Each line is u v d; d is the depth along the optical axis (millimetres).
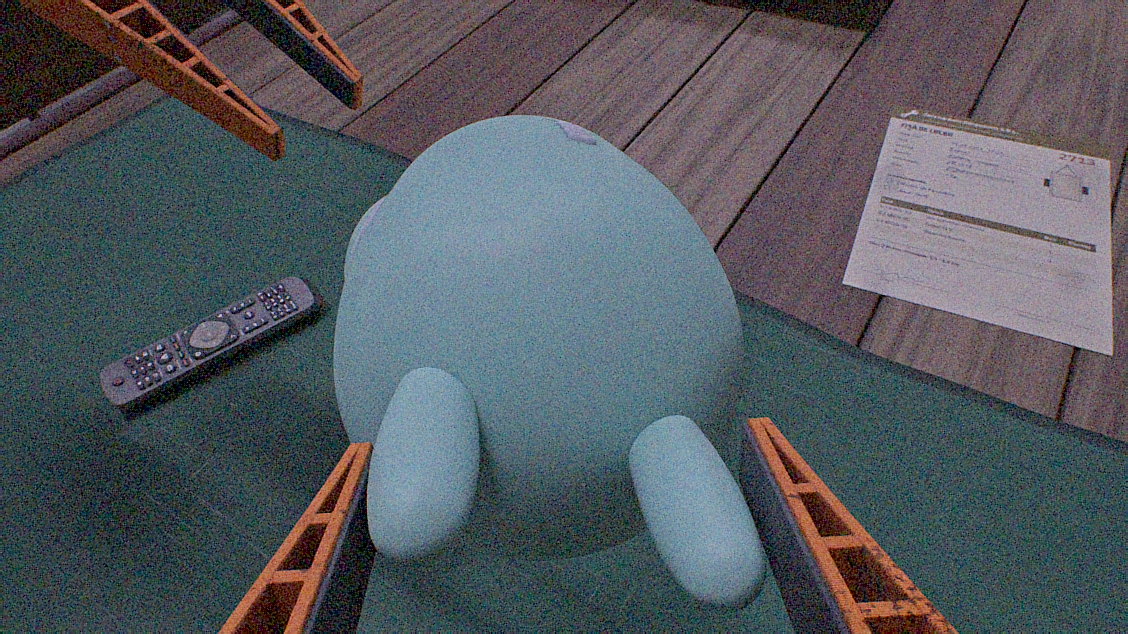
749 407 581
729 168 776
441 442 123
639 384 155
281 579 107
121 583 511
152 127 869
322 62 256
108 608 500
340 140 836
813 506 120
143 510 547
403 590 499
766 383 595
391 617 488
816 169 769
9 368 641
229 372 627
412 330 155
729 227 722
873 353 612
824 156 782
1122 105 816
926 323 630
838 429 565
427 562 113
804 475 122
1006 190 733
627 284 154
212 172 809
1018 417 565
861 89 859
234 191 785
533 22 995
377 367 159
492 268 152
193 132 859
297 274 700
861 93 854
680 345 159
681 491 133
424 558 112
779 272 676
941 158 770
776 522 120
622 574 500
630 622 479
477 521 166
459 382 149
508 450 154
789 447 130
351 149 824
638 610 484
